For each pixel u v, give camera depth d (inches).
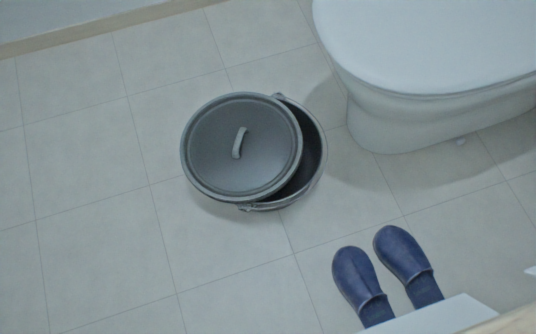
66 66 49.47
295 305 38.45
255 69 49.03
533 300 38.40
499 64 27.24
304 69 48.96
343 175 43.56
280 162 38.08
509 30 28.16
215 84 48.25
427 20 28.53
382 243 38.87
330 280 39.31
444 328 10.15
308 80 48.34
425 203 42.25
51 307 38.59
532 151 44.43
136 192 43.04
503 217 41.58
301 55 49.77
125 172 43.95
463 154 44.38
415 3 29.14
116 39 51.01
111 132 45.87
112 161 44.47
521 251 40.21
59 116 46.75
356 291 36.43
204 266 39.96
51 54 50.19
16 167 44.30
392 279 39.29
